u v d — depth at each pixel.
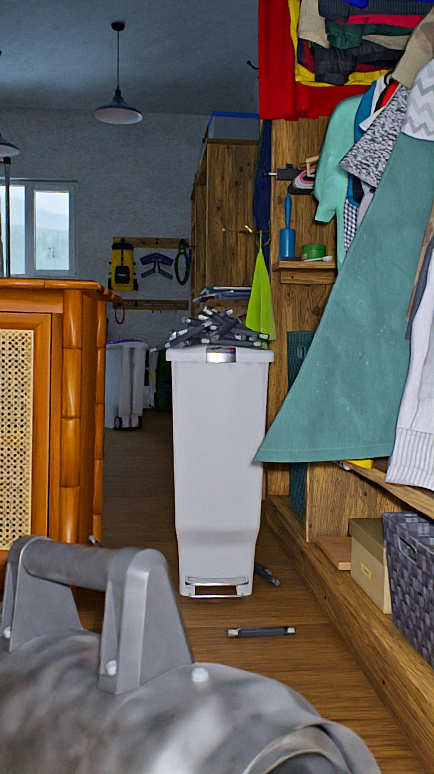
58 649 0.665
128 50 5.465
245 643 1.509
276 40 2.274
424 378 0.965
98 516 1.983
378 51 1.873
